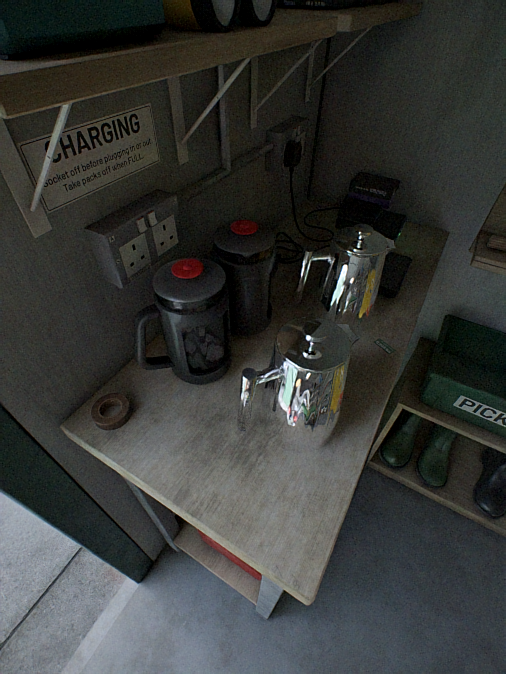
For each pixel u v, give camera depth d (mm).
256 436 529
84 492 674
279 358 417
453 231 972
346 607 1093
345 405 569
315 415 449
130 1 202
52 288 442
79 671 986
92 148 417
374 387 595
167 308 474
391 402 1293
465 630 1056
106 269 486
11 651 1016
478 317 1093
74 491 641
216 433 532
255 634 1046
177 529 1075
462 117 807
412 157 910
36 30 168
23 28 163
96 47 208
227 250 537
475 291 1046
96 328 535
